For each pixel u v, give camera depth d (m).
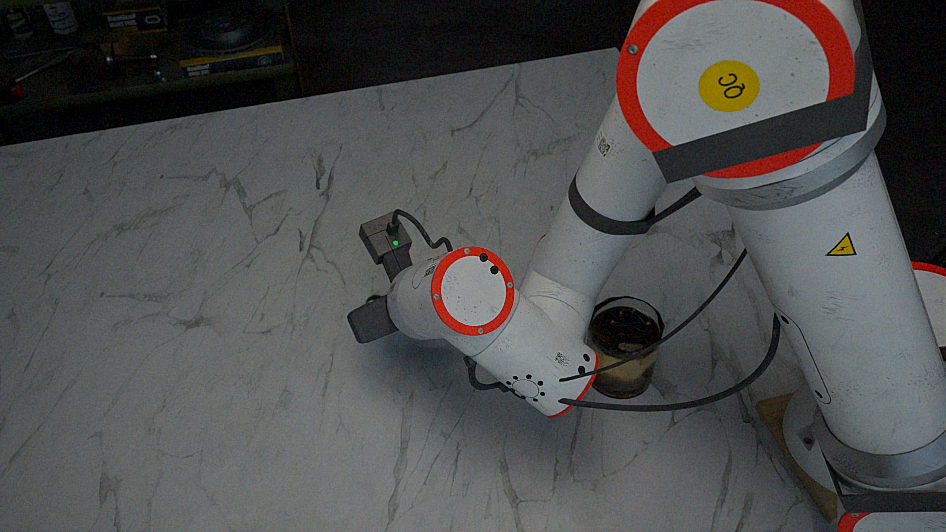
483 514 0.812
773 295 0.528
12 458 0.873
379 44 2.913
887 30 2.899
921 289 0.717
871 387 0.536
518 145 1.266
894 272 0.493
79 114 2.627
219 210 1.168
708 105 0.416
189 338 0.992
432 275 0.689
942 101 2.563
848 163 0.431
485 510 0.815
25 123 2.596
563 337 0.740
